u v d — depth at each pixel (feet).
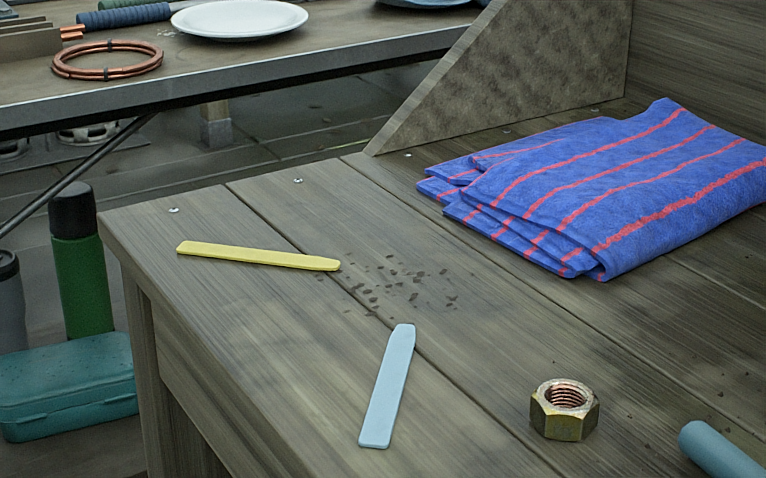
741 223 2.534
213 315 2.151
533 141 2.954
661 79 3.227
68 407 4.663
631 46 3.307
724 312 2.154
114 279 8.039
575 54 3.193
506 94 3.106
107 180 9.776
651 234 2.342
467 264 2.348
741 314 2.147
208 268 2.336
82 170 3.861
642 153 2.664
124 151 10.440
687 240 2.413
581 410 1.748
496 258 2.374
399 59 4.278
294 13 4.144
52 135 10.781
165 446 2.787
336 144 10.585
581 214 2.347
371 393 1.900
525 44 3.071
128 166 10.088
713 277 2.289
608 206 2.357
